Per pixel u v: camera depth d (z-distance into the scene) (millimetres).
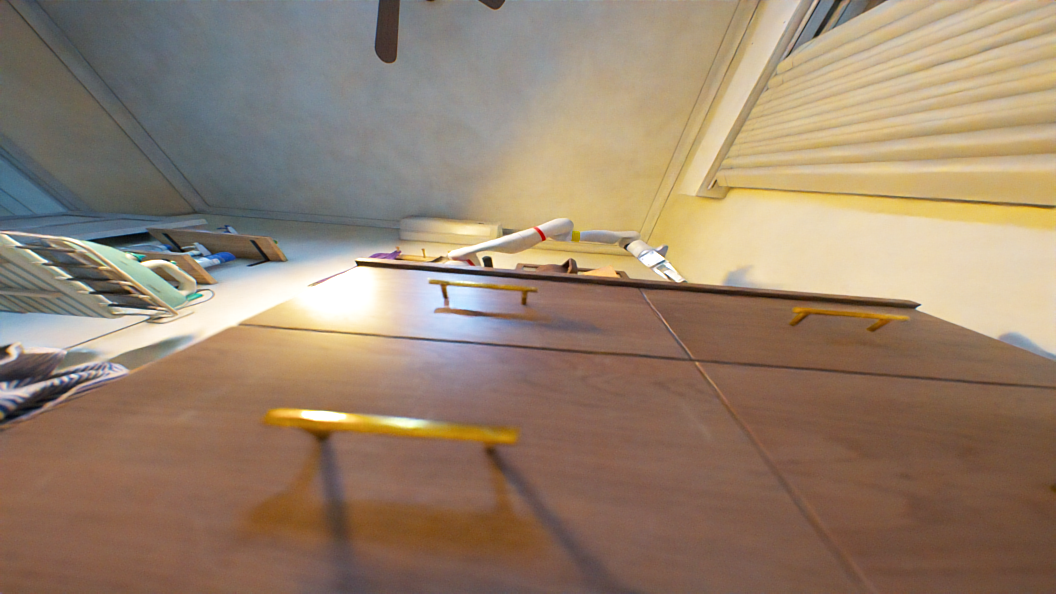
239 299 974
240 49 1500
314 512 139
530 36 1397
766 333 349
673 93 1532
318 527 133
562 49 1426
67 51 1535
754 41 1008
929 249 579
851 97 669
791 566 132
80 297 612
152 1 1383
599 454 179
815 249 822
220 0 1366
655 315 374
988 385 280
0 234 492
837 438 205
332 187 2057
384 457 167
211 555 121
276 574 117
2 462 149
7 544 120
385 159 1885
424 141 1787
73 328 759
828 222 795
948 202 561
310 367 234
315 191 2088
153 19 1431
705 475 171
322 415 156
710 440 195
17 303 642
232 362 233
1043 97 398
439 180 1971
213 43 1488
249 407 193
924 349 340
